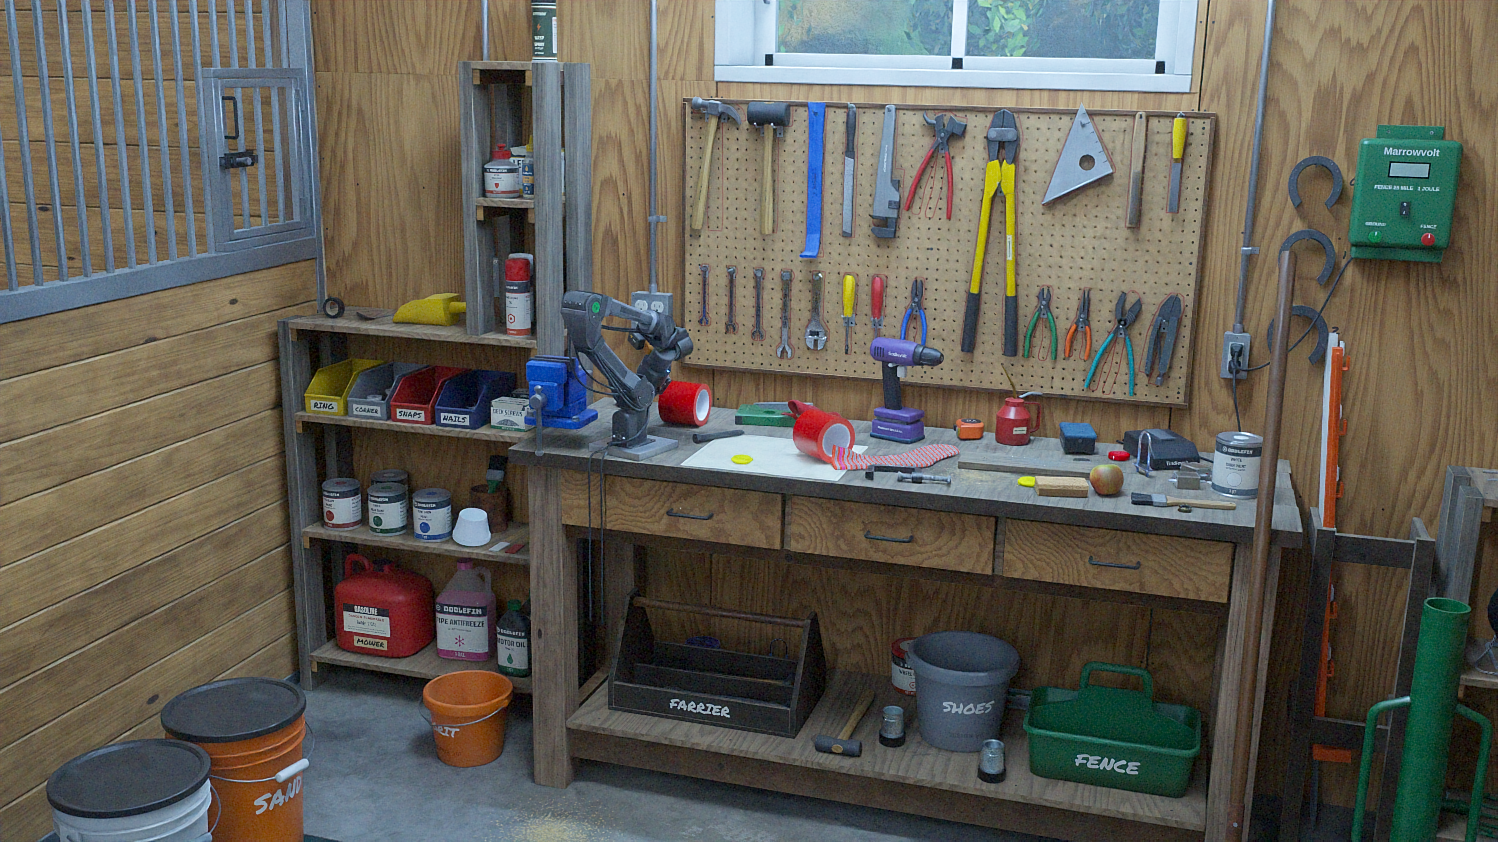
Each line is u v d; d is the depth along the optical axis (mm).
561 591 3540
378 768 3764
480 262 3737
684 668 3881
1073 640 3773
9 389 3118
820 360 3774
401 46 3949
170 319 3588
